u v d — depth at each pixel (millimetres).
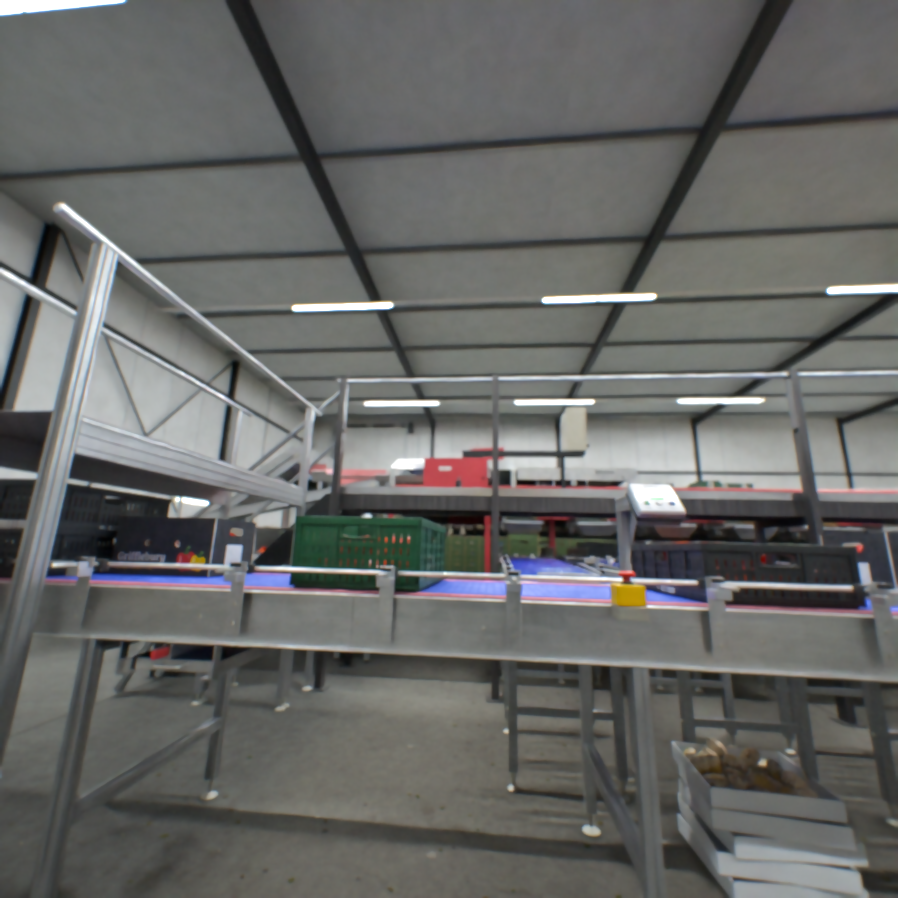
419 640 1180
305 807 1729
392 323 9902
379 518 1321
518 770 2064
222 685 1856
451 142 5472
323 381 13503
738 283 8130
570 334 10181
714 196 6188
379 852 1486
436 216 6688
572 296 8080
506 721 2504
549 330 10023
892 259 7392
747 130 5126
